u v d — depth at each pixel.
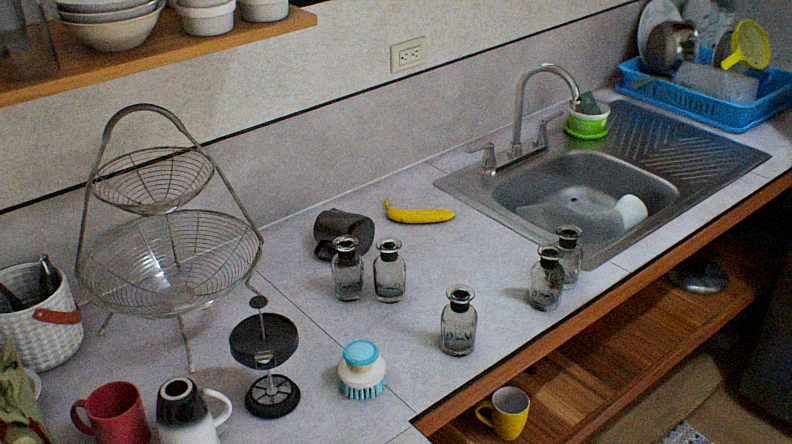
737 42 2.113
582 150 1.999
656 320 2.091
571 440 1.744
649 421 2.280
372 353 1.230
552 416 1.799
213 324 1.418
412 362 1.322
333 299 1.476
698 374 2.445
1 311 1.261
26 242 1.348
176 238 1.558
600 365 1.943
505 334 1.381
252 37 1.163
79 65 1.042
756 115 2.109
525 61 2.069
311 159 1.709
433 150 1.975
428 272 1.547
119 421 1.103
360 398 1.244
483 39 1.935
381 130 1.817
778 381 2.210
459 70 1.908
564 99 2.273
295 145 1.661
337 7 1.589
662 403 2.341
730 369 2.462
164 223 1.523
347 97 1.699
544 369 1.934
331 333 1.391
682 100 2.164
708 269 2.206
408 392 1.261
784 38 2.523
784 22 2.503
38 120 1.281
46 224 1.358
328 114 1.685
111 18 1.031
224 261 1.591
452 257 1.591
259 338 1.168
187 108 1.458
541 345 1.402
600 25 2.230
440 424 1.278
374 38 1.693
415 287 1.505
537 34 2.052
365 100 1.740
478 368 1.307
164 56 1.082
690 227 1.676
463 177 1.880
